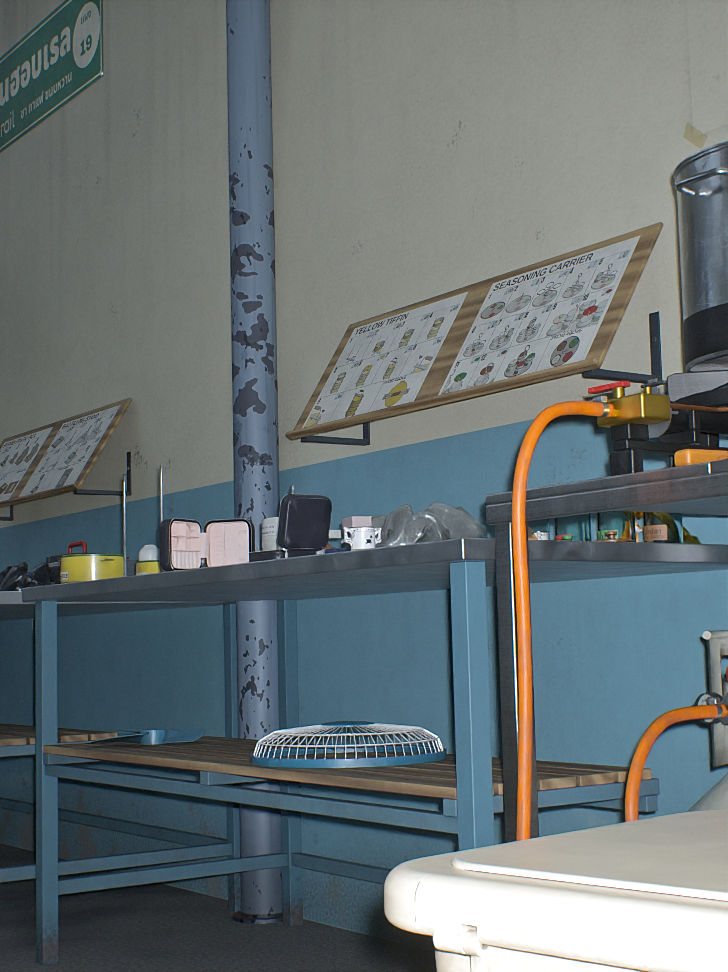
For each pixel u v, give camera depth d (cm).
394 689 334.5
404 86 340.1
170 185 433.0
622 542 219.8
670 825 103.4
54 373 496.4
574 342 268.3
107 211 467.4
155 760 277.4
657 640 269.8
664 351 271.1
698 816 108.1
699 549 229.1
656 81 275.3
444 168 326.8
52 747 315.9
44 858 318.2
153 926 356.5
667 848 92.3
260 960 314.9
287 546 257.7
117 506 453.6
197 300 417.0
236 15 382.4
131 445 447.3
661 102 274.1
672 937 73.9
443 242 326.0
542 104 301.1
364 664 344.4
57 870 319.6
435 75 330.7
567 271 286.2
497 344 290.0
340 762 243.0
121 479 452.0
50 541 493.8
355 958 314.4
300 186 375.0
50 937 317.2
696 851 90.7
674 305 269.5
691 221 201.2
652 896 77.8
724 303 194.7
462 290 316.5
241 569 250.1
